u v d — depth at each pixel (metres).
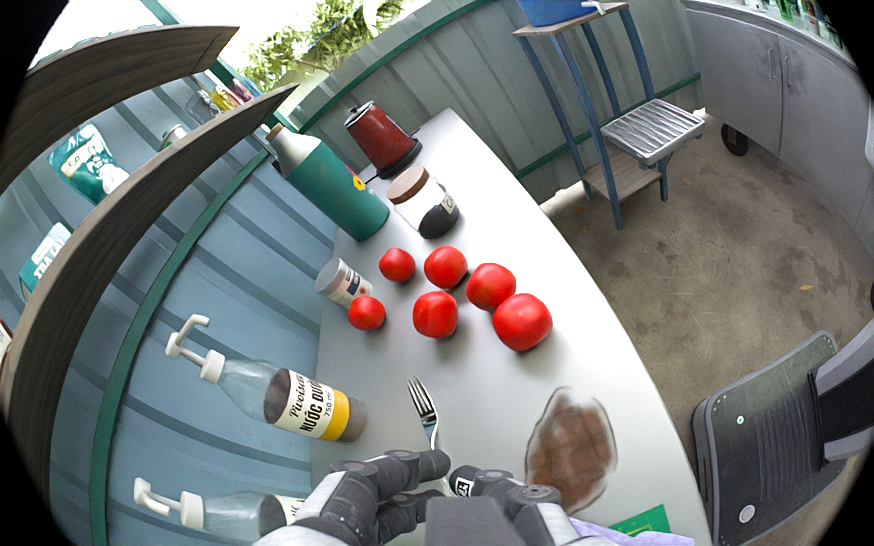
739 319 0.642
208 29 0.411
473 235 0.473
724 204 0.857
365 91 0.967
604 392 0.232
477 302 0.334
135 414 0.228
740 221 0.773
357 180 0.635
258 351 0.525
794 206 0.561
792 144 0.409
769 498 0.171
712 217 0.881
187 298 0.418
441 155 0.738
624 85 1.048
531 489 0.111
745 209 0.769
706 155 1.014
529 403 0.271
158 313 0.352
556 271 0.342
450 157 0.698
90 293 0.172
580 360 0.265
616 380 0.231
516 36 0.801
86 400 0.146
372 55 0.883
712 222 0.873
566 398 0.252
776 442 0.249
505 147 1.236
